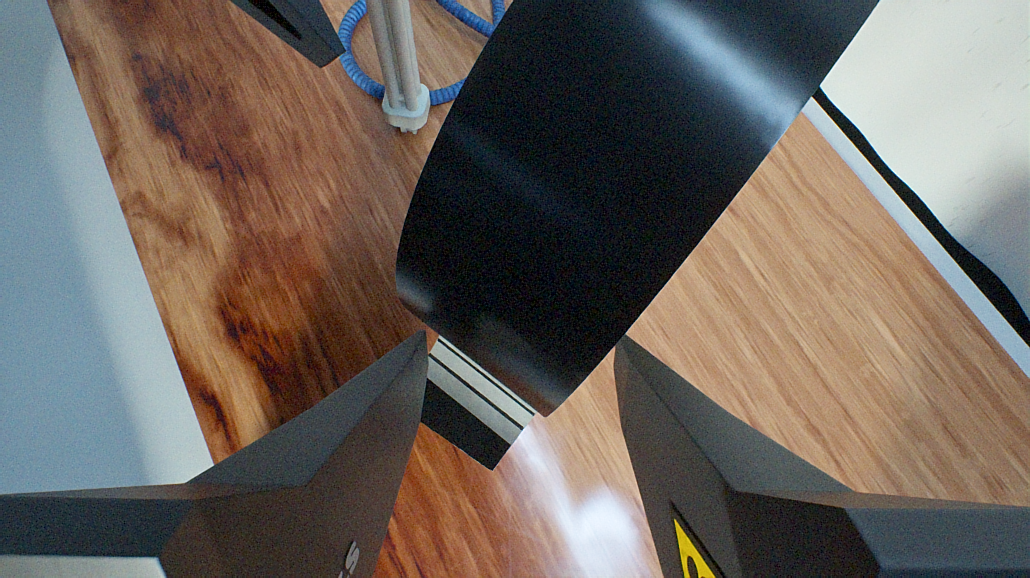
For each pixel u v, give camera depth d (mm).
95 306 373
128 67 444
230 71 450
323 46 79
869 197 458
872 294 425
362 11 475
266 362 368
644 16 63
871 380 399
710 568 78
